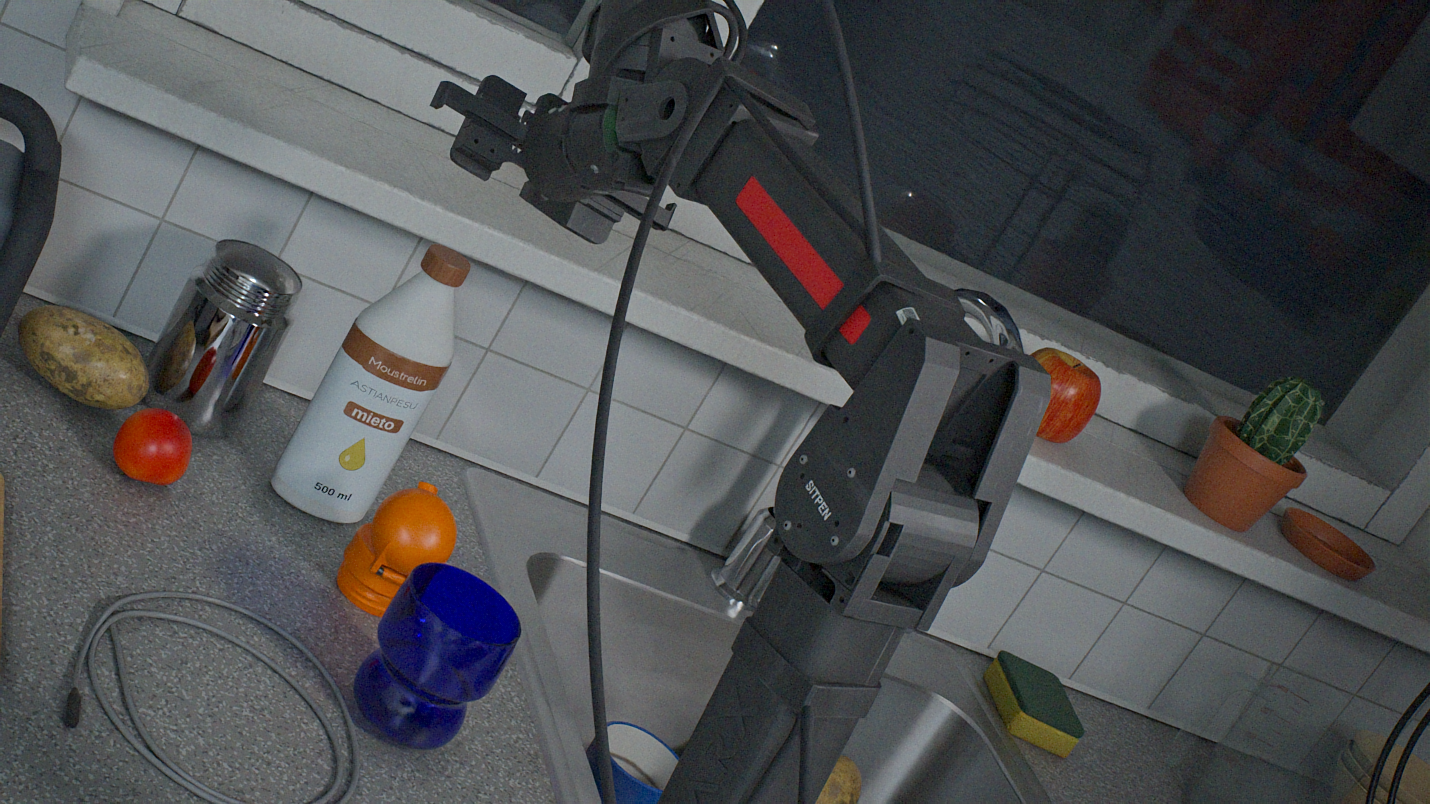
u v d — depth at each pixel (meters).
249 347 1.516
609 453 1.762
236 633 1.335
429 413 1.719
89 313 1.630
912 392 0.870
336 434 1.497
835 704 0.913
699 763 0.944
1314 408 1.761
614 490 1.780
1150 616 1.931
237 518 1.467
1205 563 1.913
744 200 1.015
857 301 0.926
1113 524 1.877
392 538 1.402
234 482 1.511
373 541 1.416
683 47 1.117
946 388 0.880
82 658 1.222
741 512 1.810
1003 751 1.746
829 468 0.900
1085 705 1.931
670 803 0.954
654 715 1.739
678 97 1.060
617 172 1.120
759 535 1.731
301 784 1.225
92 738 1.168
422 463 1.694
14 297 1.289
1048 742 1.790
